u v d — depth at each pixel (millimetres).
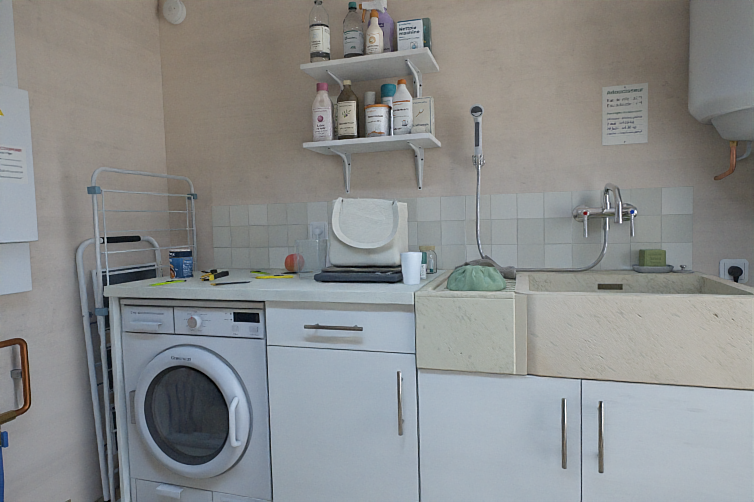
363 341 1459
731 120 1394
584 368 1270
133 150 2151
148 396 1702
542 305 1286
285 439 1561
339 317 1477
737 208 1659
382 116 1806
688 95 1521
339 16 2037
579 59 1775
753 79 1274
